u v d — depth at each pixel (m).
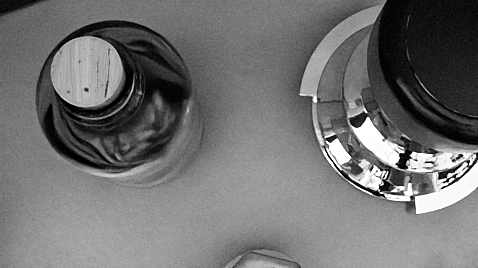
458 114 0.184
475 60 0.184
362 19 0.284
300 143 0.288
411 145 0.248
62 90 0.188
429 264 0.284
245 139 0.289
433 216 0.286
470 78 0.184
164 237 0.285
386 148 0.250
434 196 0.278
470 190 0.278
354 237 0.285
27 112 0.290
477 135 0.184
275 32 0.293
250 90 0.290
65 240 0.285
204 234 0.285
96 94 0.188
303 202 0.286
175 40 0.292
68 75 0.189
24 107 0.290
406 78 0.185
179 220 0.286
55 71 0.189
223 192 0.287
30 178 0.288
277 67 0.291
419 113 0.185
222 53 0.292
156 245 0.285
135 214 0.286
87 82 0.189
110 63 0.189
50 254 0.285
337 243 0.285
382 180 0.276
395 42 0.186
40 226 0.286
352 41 0.282
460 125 0.184
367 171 0.276
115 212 0.286
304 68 0.291
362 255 0.284
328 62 0.282
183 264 0.284
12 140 0.289
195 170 0.288
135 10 0.294
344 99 0.253
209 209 0.286
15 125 0.290
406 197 0.282
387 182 0.276
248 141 0.289
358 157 0.276
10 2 0.343
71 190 0.287
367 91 0.250
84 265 0.284
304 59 0.291
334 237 0.285
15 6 0.350
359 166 0.277
